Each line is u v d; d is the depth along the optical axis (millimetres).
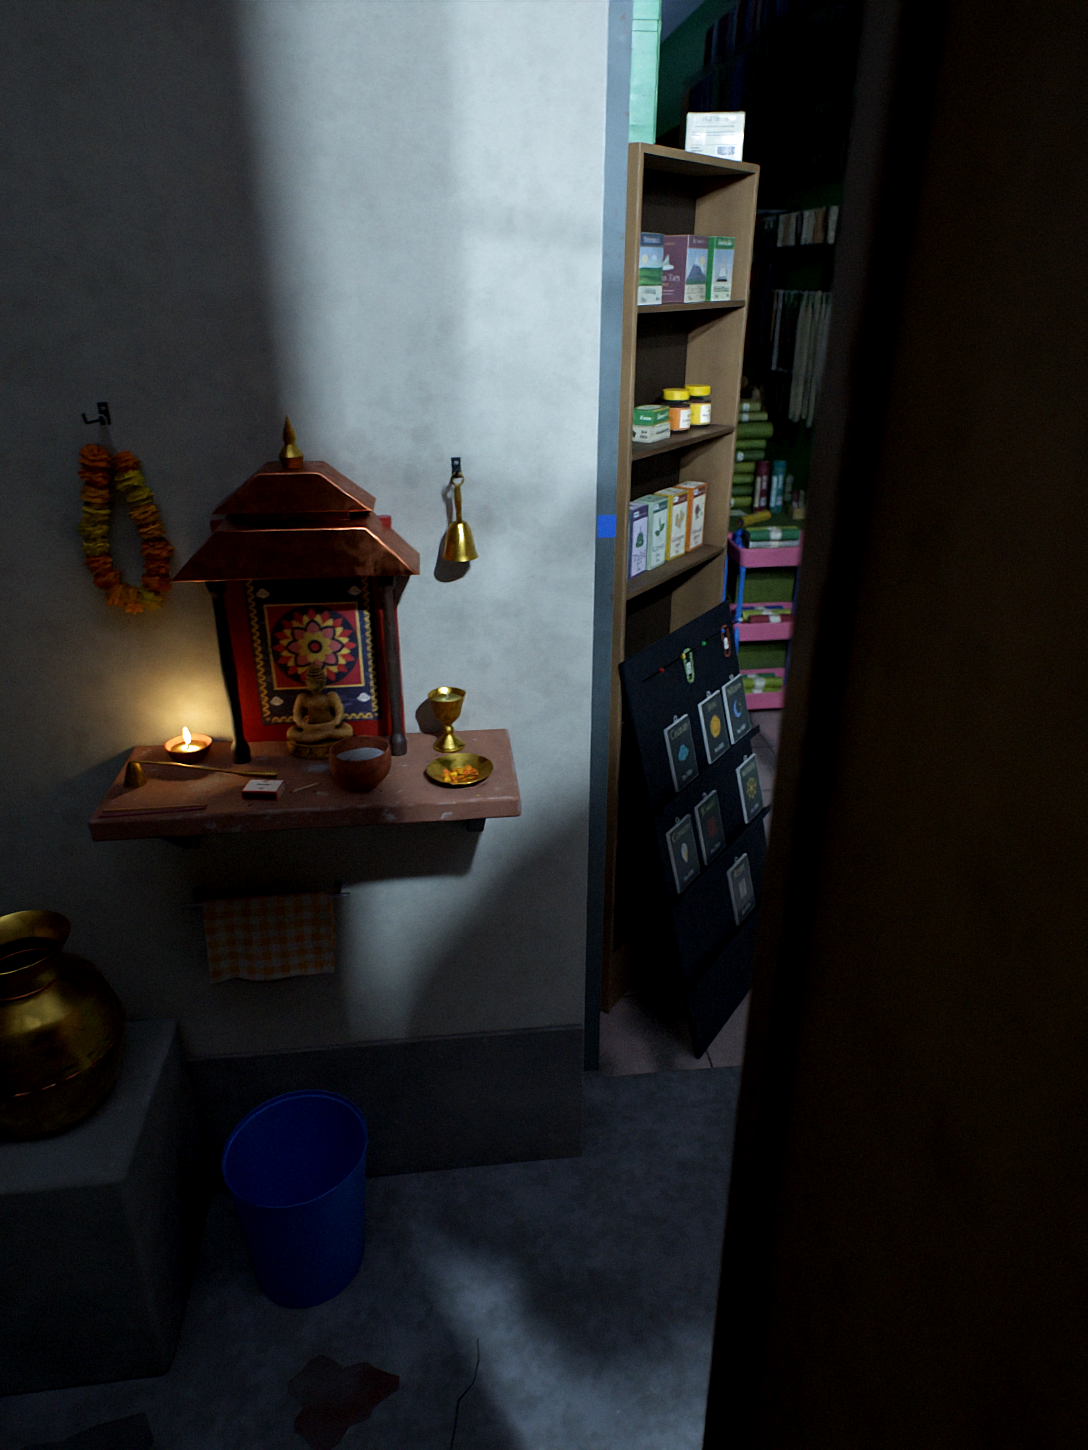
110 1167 1466
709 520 2321
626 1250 1841
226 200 1251
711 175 2036
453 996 1832
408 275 1309
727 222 2062
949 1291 467
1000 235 385
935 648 447
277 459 1389
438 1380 1631
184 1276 1741
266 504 1326
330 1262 1708
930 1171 479
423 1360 1660
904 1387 523
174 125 1213
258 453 1383
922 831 468
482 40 1211
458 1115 1943
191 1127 1818
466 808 1389
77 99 1192
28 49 1168
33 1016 1429
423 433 1396
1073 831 356
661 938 2609
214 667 1509
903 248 455
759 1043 670
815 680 545
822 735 561
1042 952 378
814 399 4058
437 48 1209
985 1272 434
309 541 1324
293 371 1343
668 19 6165
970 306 408
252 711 1533
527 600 1519
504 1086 1925
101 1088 1526
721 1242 1856
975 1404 450
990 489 398
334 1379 1633
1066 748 358
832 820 576
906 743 479
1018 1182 404
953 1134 454
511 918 1772
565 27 1215
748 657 4157
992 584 400
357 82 1215
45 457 1355
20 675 1481
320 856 1672
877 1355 555
